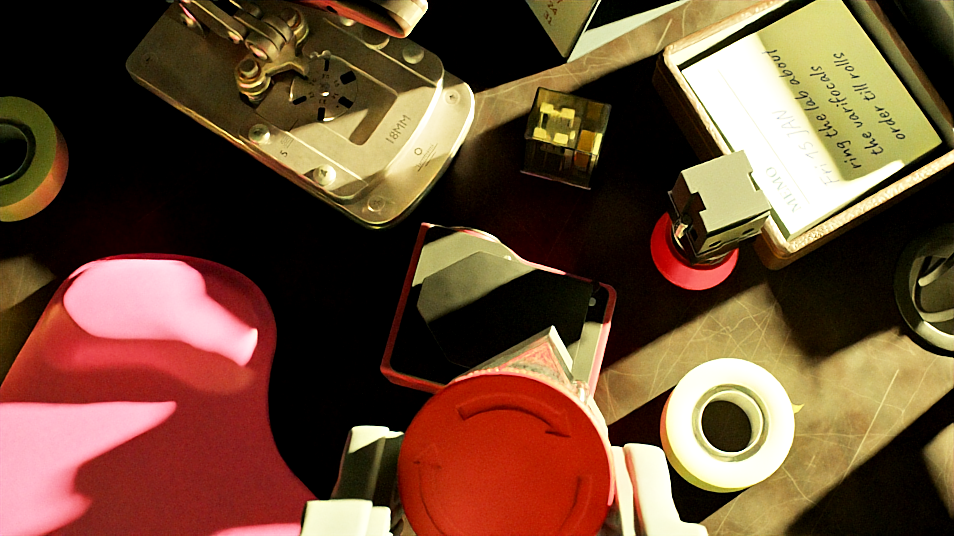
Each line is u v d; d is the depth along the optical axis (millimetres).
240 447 507
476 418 220
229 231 541
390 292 537
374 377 525
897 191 536
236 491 501
